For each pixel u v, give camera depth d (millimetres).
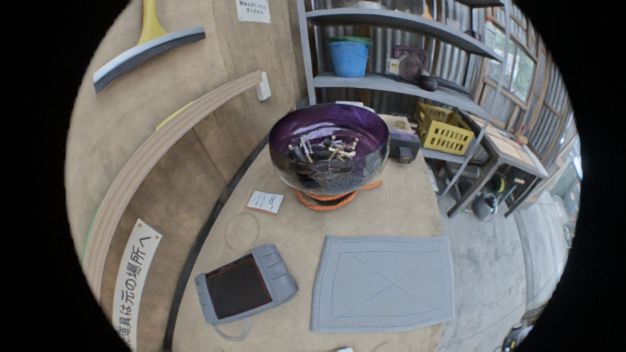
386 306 179
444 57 654
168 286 141
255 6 246
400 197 343
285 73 584
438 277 190
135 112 83
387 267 232
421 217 296
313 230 308
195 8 82
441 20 401
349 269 240
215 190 335
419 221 290
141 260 97
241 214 345
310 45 772
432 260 219
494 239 705
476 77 608
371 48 839
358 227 303
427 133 785
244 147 437
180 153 219
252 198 373
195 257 313
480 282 517
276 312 188
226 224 324
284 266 232
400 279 210
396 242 263
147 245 123
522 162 366
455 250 809
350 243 276
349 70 706
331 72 925
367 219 314
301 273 245
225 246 282
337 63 702
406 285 199
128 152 85
